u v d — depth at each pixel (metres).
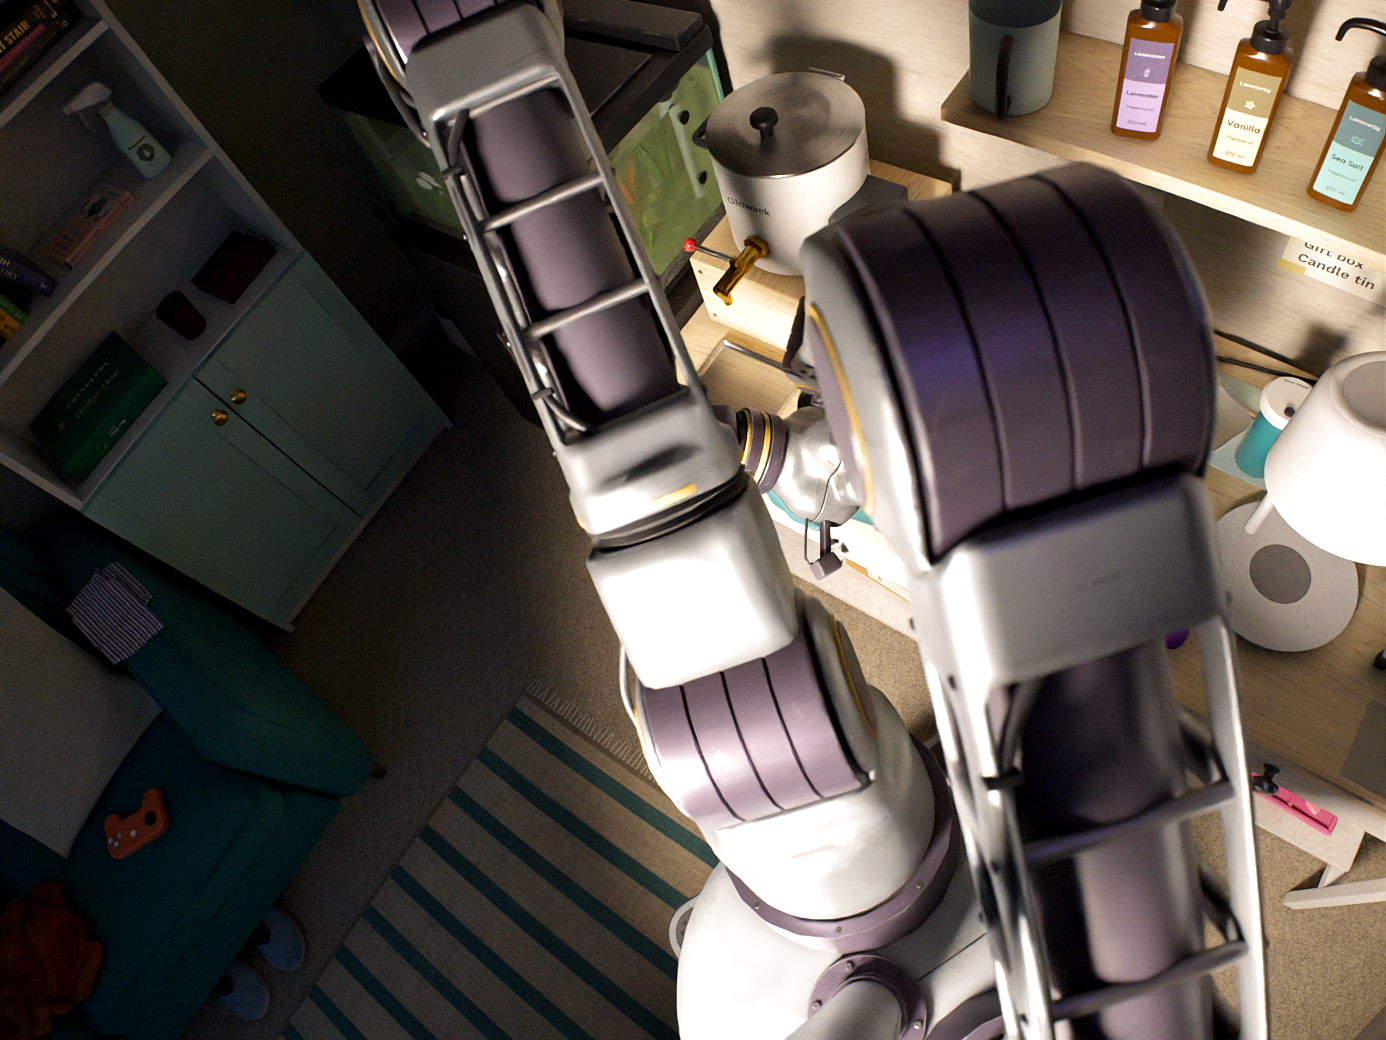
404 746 1.917
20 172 1.390
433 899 1.734
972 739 0.252
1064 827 0.263
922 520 0.251
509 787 1.818
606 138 1.089
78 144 1.459
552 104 0.481
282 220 1.950
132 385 1.546
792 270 1.093
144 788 1.512
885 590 1.653
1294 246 0.915
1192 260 1.037
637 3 1.175
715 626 0.479
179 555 1.738
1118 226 0.219
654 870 1.673
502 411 2.308
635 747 1.804
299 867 1.830
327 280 1.773
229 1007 1.657
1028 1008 0.265
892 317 0.221
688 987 0.631
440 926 1.703
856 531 1.075
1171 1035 0.268
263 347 1.720
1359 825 0.876
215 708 1.365
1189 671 0.903
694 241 1.064
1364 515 0.638
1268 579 0.910
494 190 0.477
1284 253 0.932
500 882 1.723
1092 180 0.232
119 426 1.561
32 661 1.410
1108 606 0.235
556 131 0.478
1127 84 0.737
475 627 2.021
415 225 1.592
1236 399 1.036
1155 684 0.256
